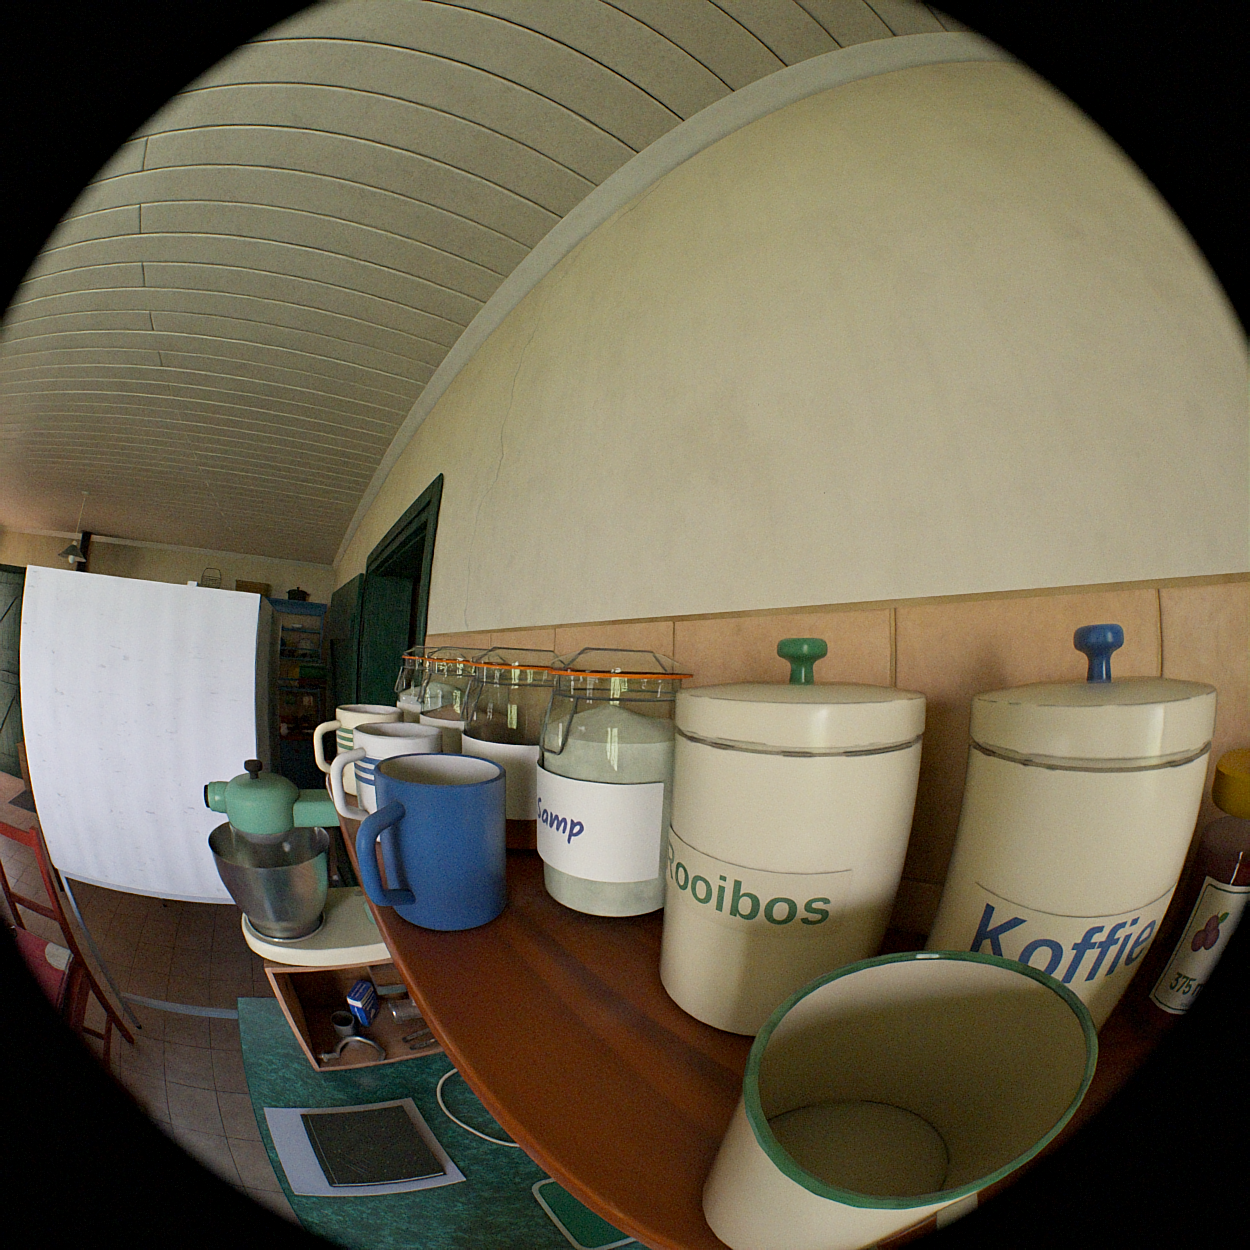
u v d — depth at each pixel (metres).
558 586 0.486
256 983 0.961
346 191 0.374
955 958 0.066
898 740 0.125
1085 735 0.062
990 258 0.141
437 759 0.266
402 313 0.763
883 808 0.123
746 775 0.137
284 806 0.457
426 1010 0.123
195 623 0.851
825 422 0.259
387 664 1.647
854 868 0.119
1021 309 0.136
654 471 0.385
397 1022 0.512
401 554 1.256
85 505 1.160
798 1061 0.071
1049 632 0.145
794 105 0.232
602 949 0.191
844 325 0.243
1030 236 0.106
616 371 0.447
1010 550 0.167
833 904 0.117
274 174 0.253
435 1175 0.164
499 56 0.176
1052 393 0.134
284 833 0.454
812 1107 0.066
